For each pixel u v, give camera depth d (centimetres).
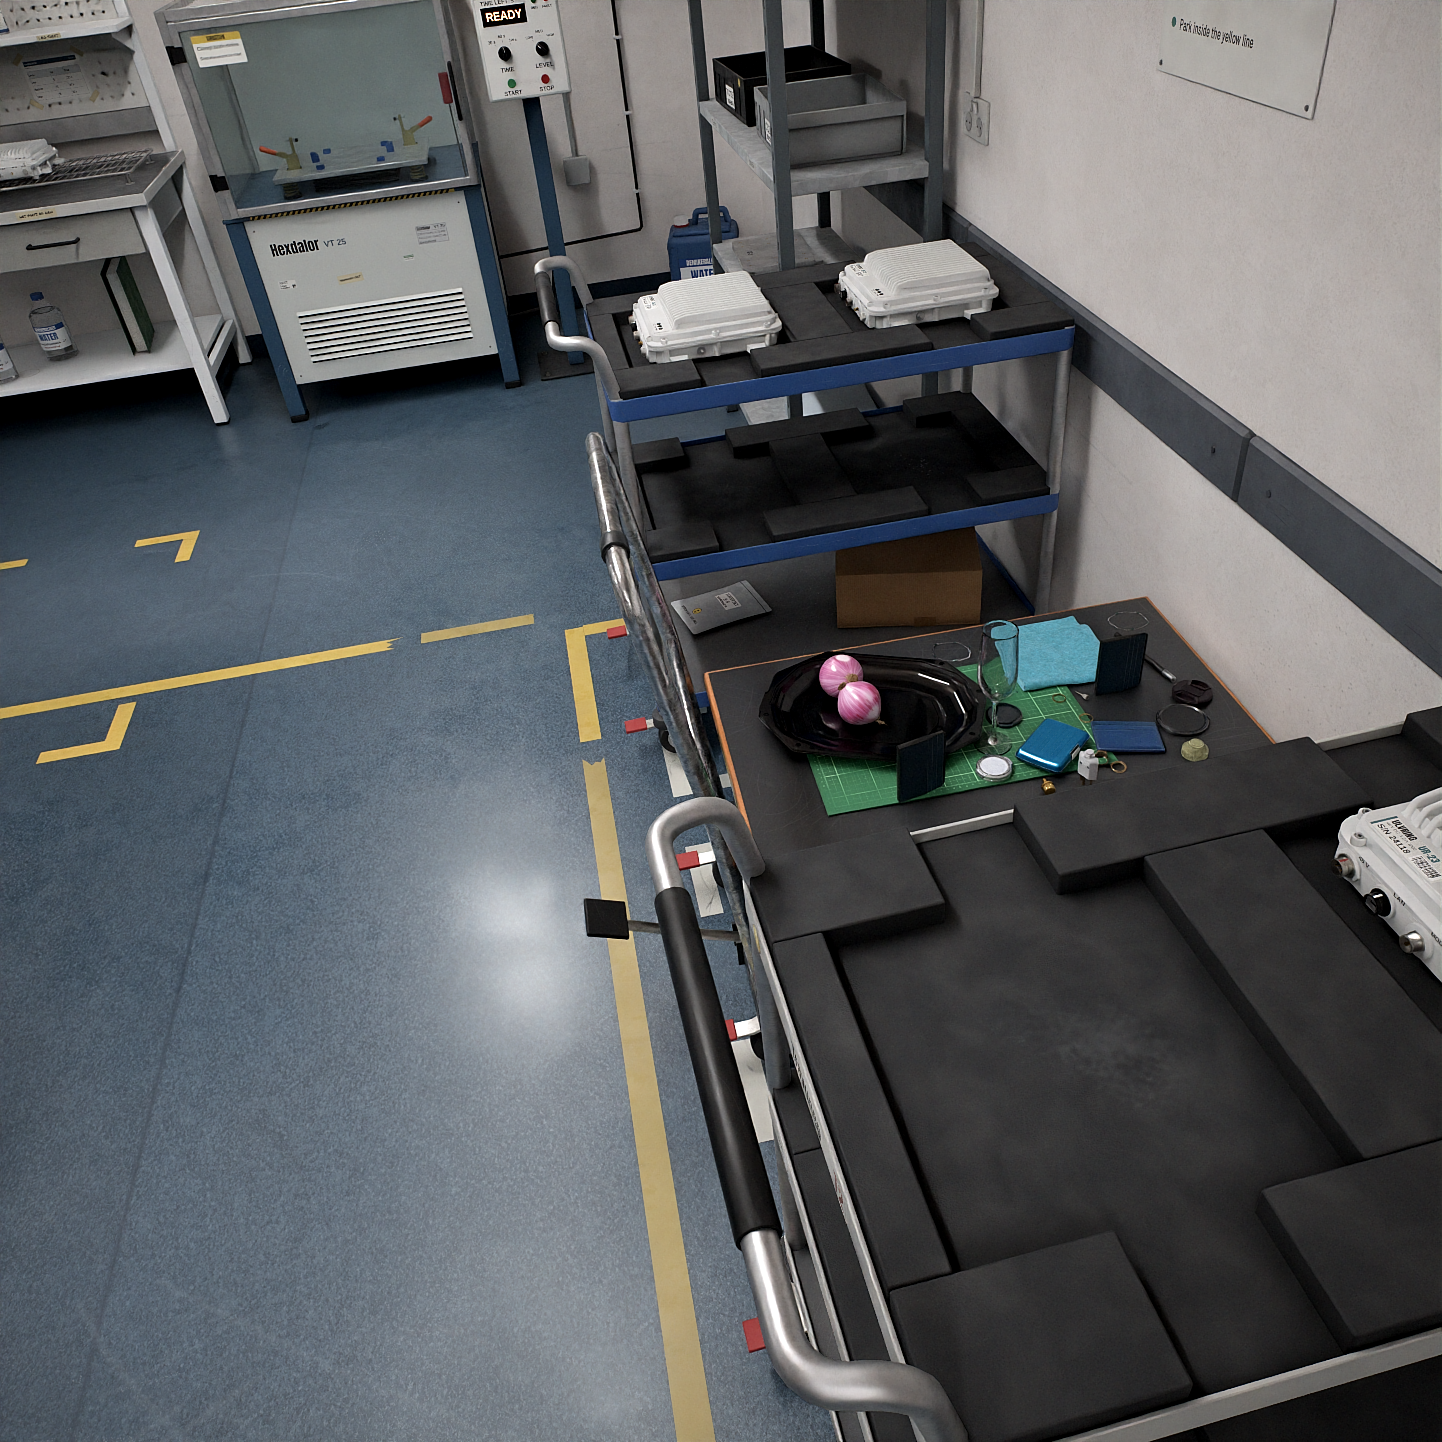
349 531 368.6
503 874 240.5
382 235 411.3
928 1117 91.6
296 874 246.3
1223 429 180.9
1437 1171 81.6
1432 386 139.1
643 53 464.3
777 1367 66.4
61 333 452.7
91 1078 209.1
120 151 451.4
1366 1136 84.1
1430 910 96.5
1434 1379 101.7
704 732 208.6
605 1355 163.1
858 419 268.8
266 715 293.2
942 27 254.8
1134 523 220.6
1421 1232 78.4
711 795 157.4
